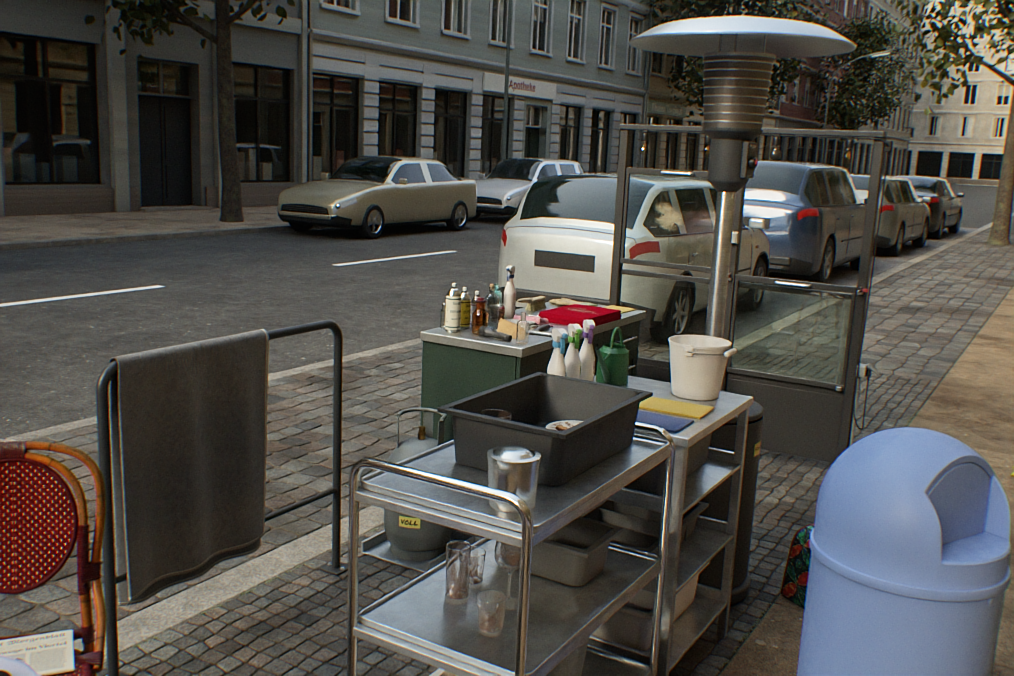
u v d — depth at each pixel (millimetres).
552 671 2745
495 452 2196
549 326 4397
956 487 2299
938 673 2263
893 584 2244
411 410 4077
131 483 2928
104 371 2835
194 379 3095
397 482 2333
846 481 2356
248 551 3484
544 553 2625
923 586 2227
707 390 3232
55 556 2429
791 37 3653
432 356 4232
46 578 2417
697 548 3274
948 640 2247
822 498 2435
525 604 2072
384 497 2252
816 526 2466
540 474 2351
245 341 3274
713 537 3375
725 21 3193
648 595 3480
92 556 2456
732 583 3730
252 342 3301
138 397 2922
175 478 3089
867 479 2309
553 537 2816
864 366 5117
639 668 2877
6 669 1740
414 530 3953
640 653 3013
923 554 2214
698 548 3275
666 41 3742
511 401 2729
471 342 4088
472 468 2458
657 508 2905
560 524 2172
